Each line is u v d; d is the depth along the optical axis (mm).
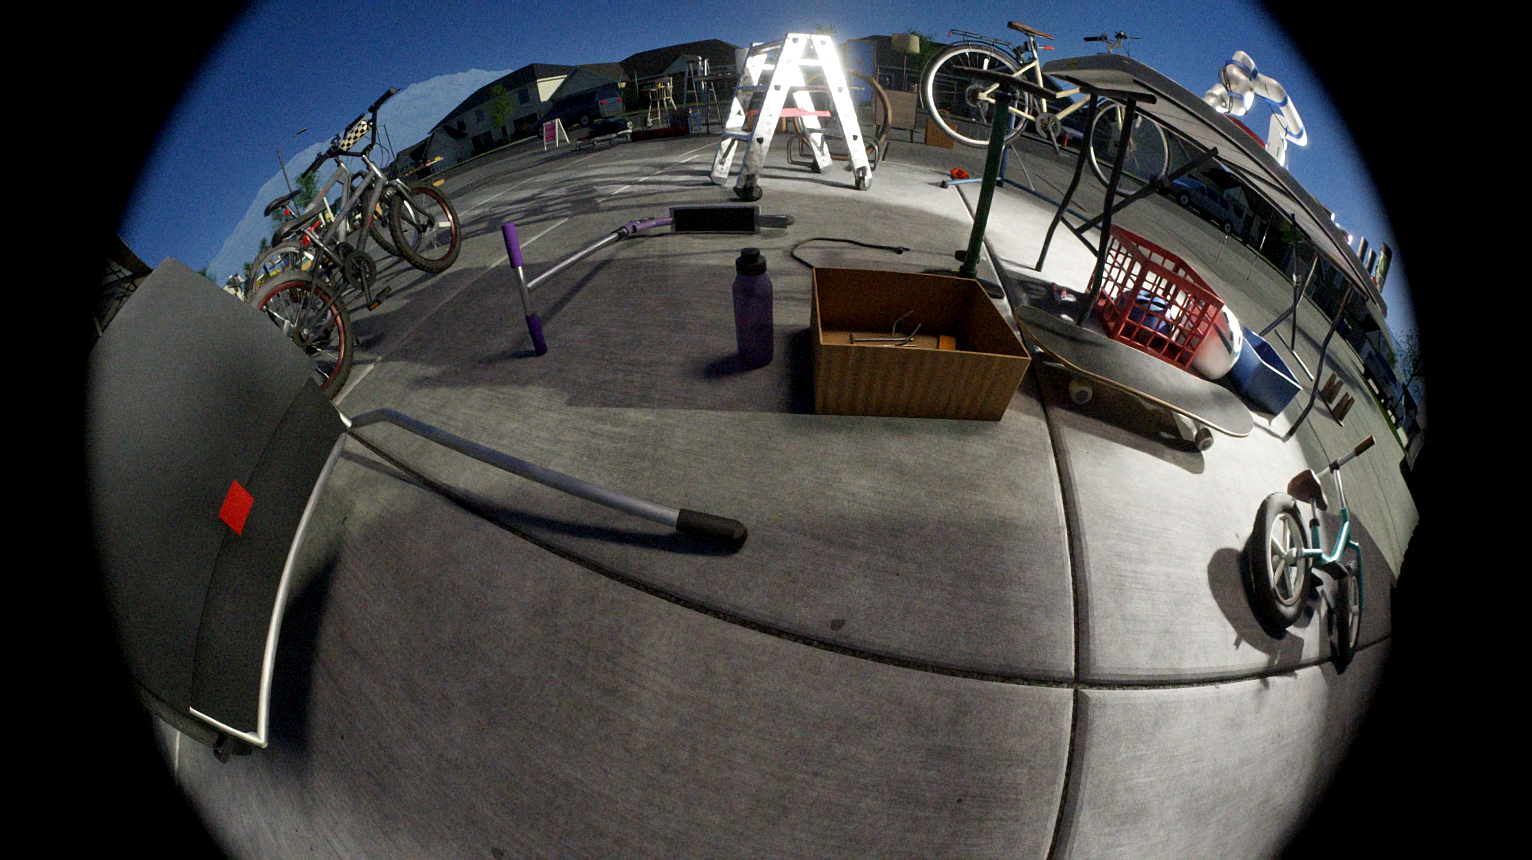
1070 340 686
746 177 1523
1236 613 322
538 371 825
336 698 326
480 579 498
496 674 406
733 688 408
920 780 317
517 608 471
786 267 1087
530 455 658
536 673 413
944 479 585
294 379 356
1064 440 622
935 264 1106
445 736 337
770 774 340
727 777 339
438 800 272
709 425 684
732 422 686
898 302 794
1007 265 1135
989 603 448
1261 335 707
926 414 664
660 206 1636
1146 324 792
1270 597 271
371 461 670
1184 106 275
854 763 341
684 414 704
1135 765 248
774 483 598
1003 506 543
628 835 287
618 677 416
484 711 370
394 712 341
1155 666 330
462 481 624
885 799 308
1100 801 235
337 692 333
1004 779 297
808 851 276
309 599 432
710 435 668
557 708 385
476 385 814
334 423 462
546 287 1132
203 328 179
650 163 2612
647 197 1790
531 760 337
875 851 267
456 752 325
